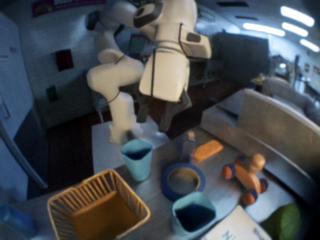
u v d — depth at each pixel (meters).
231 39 3.419
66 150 1.837
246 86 3.709
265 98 0.208
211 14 3.256
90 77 0.464
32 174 1.060
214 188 0.260
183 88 0.243
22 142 1.044
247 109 0.270
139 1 2.169
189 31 0.199
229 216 0.144
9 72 0.976
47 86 2.170
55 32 1.780
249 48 2.919
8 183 0.638
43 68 1.981
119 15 0.382
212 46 3.955
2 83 0.807
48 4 1.384
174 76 0.237
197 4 2.827
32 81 1.960
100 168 0.528
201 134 0.451
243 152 0.312
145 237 0.193
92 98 2.712
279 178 0.183
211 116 0.403
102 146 0.654
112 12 0.377
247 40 2.826
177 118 2.275
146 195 0.284
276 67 3.650
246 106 0.270
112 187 0.313
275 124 0.194
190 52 0.244
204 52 0.216
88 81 0.479
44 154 1.600
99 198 0.272
